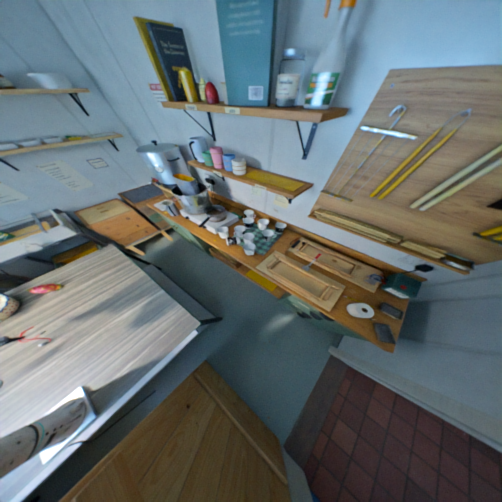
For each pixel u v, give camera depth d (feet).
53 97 3.354
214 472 1.755
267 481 2.091
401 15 0.975
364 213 2.134
